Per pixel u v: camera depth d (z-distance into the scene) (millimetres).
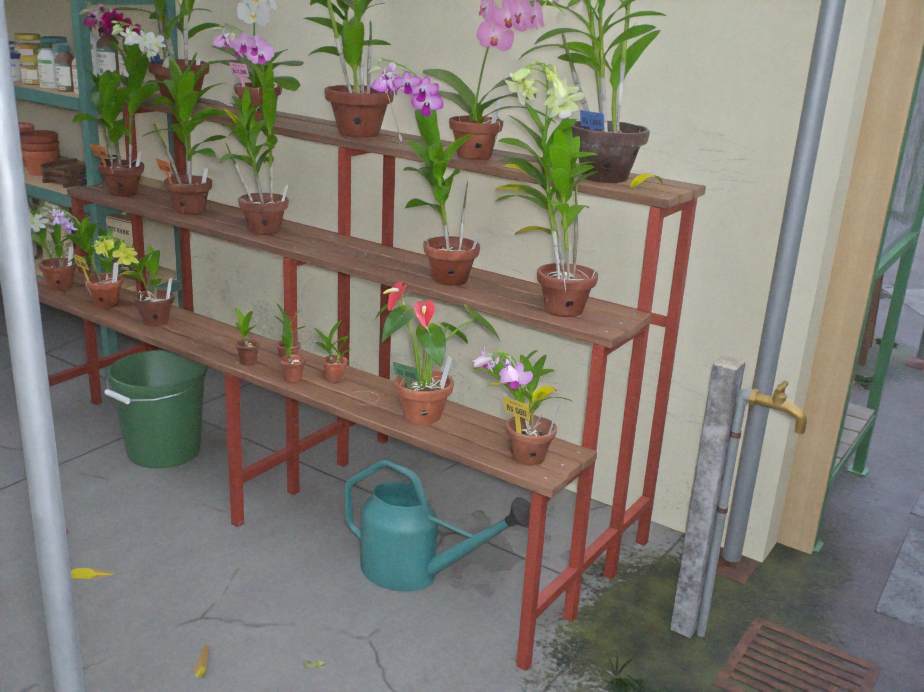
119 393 2641
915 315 4319
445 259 2129
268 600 2193
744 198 2204
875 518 2665
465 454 1956
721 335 2329
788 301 2136
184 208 2621
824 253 2146
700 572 2081
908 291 4640
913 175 2419
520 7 2004
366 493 2651
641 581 2334
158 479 2664
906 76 2050
